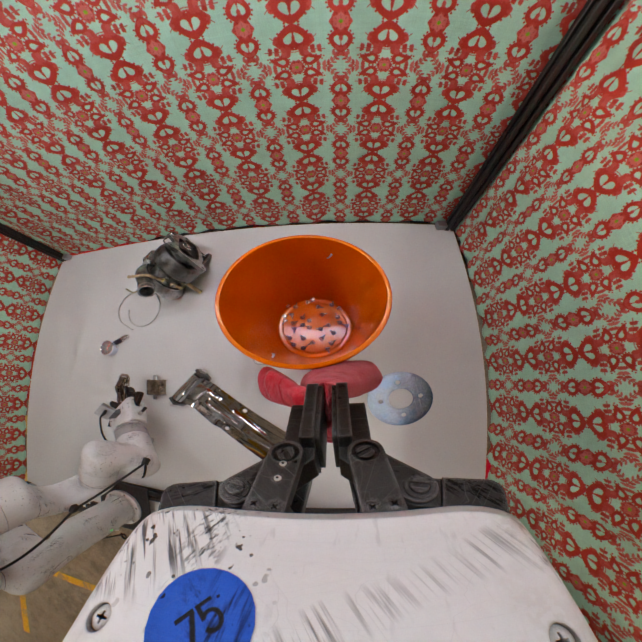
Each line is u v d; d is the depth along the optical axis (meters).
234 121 0.345
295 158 0.458
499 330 0.522
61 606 0.817
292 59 0.234
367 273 0.406
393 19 0.173
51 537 0.270
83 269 0.749
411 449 0.529
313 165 0.486
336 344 0.609
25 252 0.613
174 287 0.590
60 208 0.510
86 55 0.178
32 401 0.610
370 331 0.380
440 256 0.669
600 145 0.199
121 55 0.191
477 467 0.500
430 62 0.228
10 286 0.574
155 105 0.287
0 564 0.185
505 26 0.161
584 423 0.269
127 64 0.206
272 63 0.238
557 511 0.269
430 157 0.444
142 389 0.607
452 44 0.196
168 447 0.557
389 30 0.188
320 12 0.168
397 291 0.645
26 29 0.129
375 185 0.552
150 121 0.316
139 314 0.673
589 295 0.276
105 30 0.155
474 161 0.431
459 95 0.281
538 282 0.382
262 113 0.337
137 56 0.198
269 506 0.054
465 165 0.448
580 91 0.190
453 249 0.674
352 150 0.433
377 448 0.076
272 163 0.473
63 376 0.631
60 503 0.245
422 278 0.652
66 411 0.596
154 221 0.656
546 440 0.340
